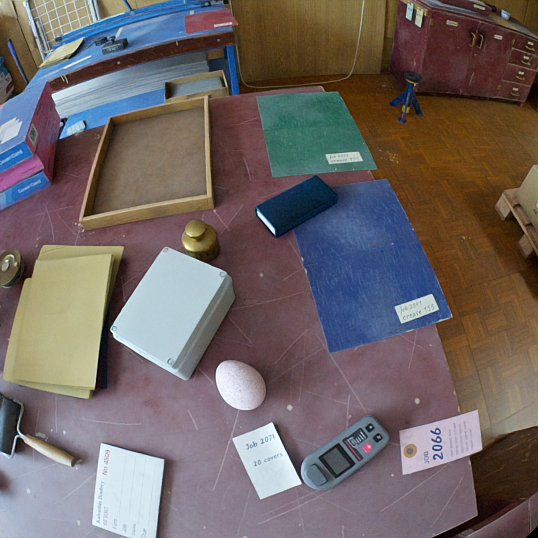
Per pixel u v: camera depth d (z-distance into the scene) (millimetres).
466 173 1682
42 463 410
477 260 1394
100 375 486
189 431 446
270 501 386
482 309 1269
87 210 644
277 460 417
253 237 608
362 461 381
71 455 422
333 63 2176
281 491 393
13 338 505
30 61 1695
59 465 411
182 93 1511
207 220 635
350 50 2088
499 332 1205
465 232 1478
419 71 1868
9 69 1672
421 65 1816
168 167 710
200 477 409
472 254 1412
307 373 481
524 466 494
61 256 592
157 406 467
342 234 598
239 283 564
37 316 518
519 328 1198
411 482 377
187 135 763
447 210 1551
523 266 1352
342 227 606
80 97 1559
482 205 1558
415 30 1704
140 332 445
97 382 480
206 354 506
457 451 388
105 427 449
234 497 392
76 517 363
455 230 1487
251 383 425
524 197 1328
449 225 1504
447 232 1484
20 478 389
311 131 748
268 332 518
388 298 530
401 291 534
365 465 402
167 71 1555
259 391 426
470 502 338
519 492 367
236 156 719
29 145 601
